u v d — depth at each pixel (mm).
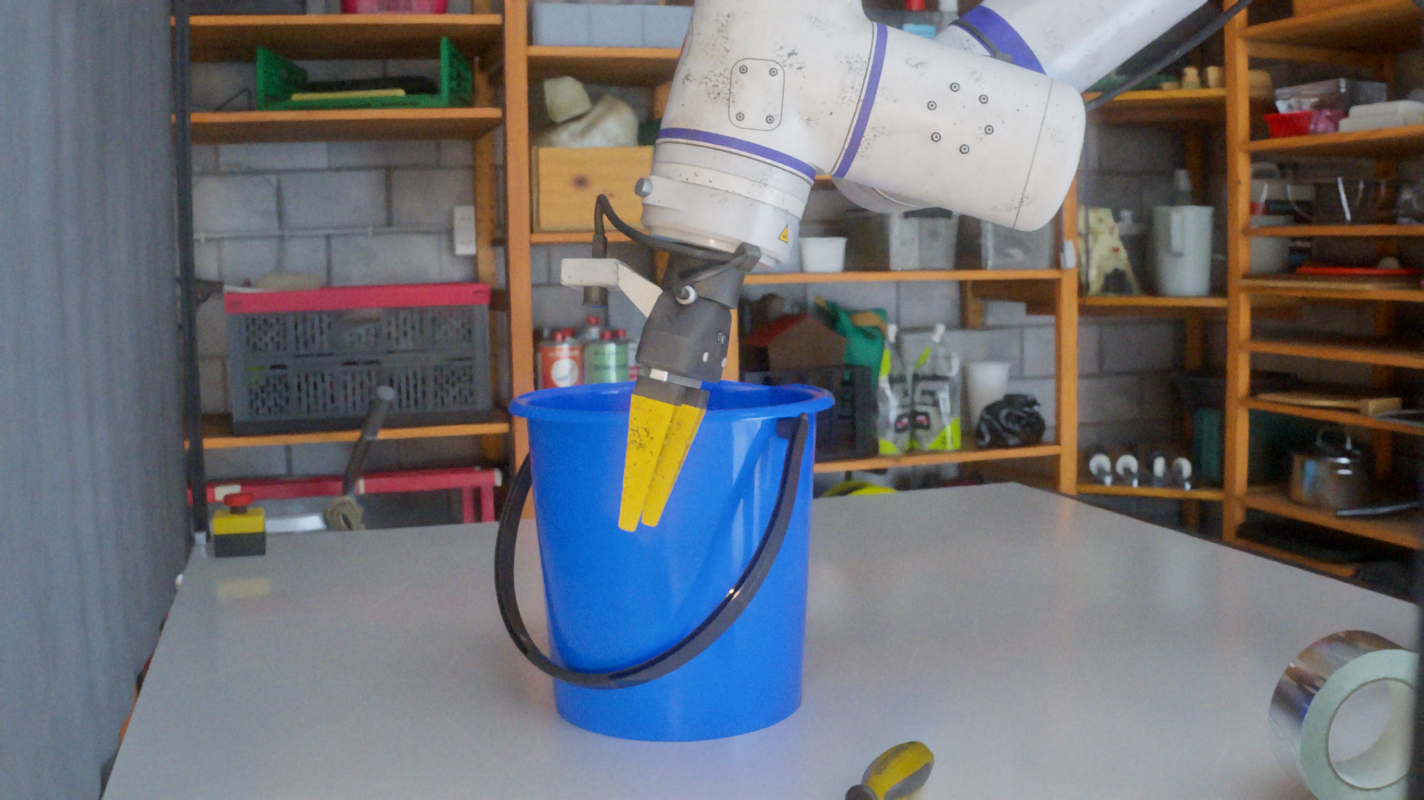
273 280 2830
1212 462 3083
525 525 1970
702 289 814
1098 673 1211
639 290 832
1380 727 1025
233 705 1155
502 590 1172
